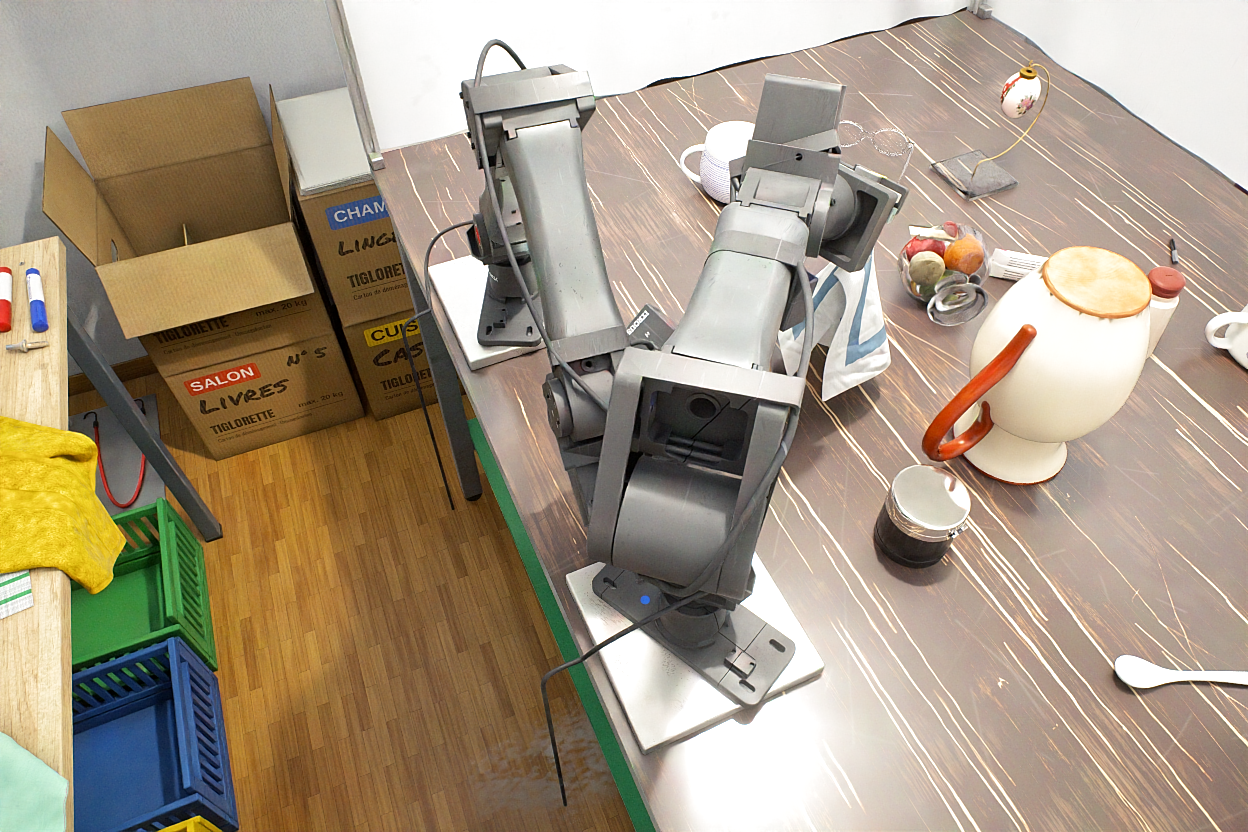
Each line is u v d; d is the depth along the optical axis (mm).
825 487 918
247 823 1527
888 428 968
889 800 721
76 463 1088
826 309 866
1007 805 719
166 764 1583
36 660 904
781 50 1469
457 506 1943
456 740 1619
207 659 1658
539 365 1026
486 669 1705
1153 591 842
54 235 1842
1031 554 868
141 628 1749
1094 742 751
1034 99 1149
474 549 1874
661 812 715
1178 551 870
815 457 943
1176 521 892
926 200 1225
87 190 1661
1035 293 782
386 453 2035
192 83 1727
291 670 1703
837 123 644
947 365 1028
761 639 782
